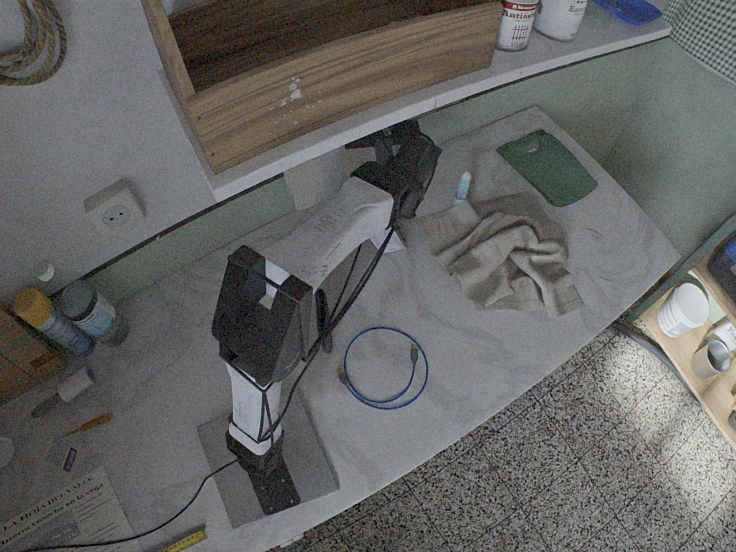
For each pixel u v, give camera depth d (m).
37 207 0.601
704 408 1.530
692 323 1.509
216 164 0.445
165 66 0.452
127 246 0.802
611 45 0.617
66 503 0.685
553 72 1.118
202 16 0.479
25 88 0.454
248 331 0.451
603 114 1.527
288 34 0.569
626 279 0.931
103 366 0.831
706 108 1.308
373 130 0.508
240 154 0.454
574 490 1.488
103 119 0.568
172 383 0.820
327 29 0.574
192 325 0.880
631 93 1.513
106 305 0.777
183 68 0.357
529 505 1.473
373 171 0.565
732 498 1.415
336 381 0.828
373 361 0.847
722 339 1.555
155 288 0.920
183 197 0.796
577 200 1.022
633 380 1.693
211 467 0.736
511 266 0.920
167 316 0.889
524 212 1.011
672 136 1.517
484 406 0.803
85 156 0.595
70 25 0.431
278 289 0.414
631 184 1.868
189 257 0.940
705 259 1.367
